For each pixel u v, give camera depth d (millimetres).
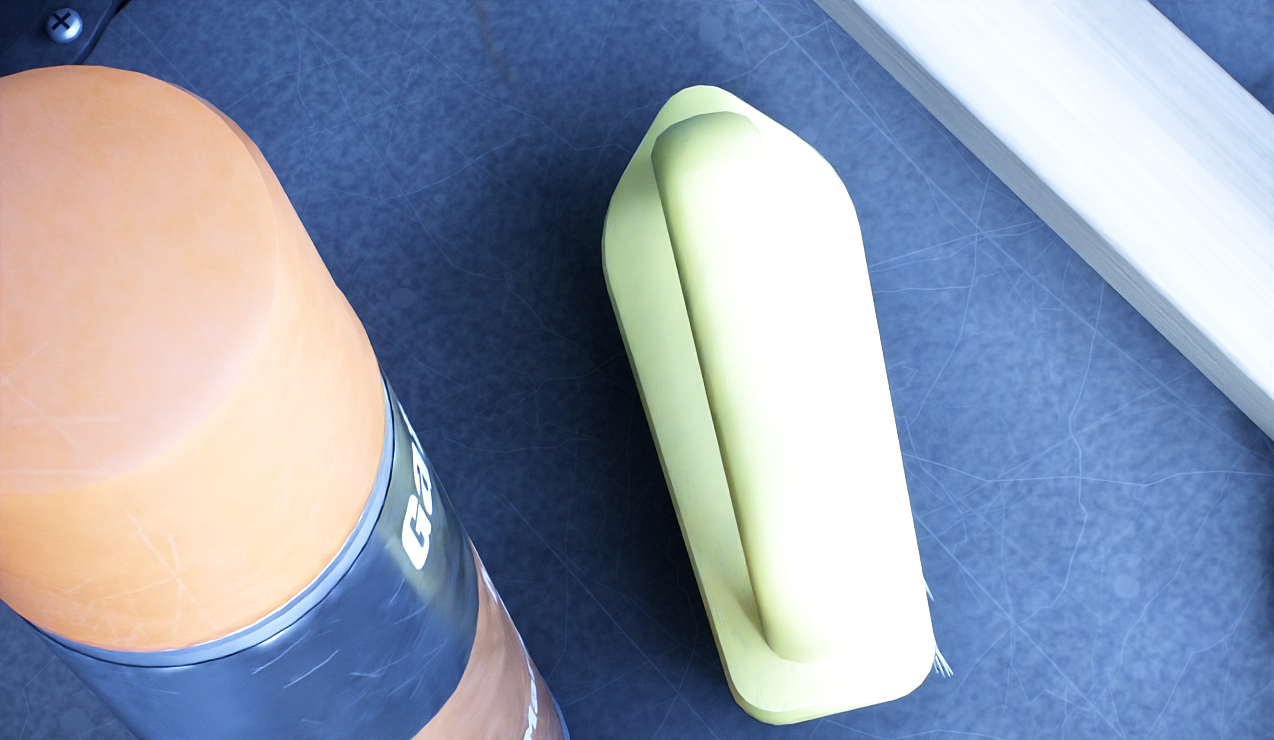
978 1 672
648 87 699
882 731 641
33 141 433
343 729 518
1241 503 649
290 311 425
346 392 455
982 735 638
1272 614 640
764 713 616
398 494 486
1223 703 634
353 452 462
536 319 682
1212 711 634
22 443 417
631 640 654
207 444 419
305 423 440
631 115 697
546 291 684
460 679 544
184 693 486
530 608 659
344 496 463
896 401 665
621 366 676
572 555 662
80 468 416
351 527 469
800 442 592
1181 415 657
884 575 621
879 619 618
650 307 647
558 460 670
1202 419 656
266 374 422
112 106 434
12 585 453
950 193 681
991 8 671
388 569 491
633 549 661
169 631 461
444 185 696
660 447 637
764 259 606
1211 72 660
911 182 683
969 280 673
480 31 708
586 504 665
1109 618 643
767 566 588
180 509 428
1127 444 656
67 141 433
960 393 664
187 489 425
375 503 478
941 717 640
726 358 600
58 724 662
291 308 425
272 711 499
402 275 689
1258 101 657
